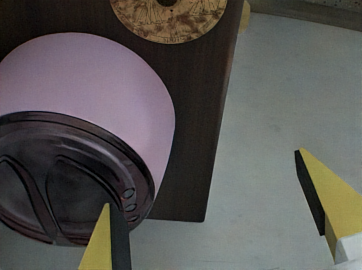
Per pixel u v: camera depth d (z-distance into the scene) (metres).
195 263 0.567
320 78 0.882
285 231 0.625
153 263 0.556
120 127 0.269
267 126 0.755
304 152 0.157
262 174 0.684
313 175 0.150
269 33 0.962
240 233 0.609
